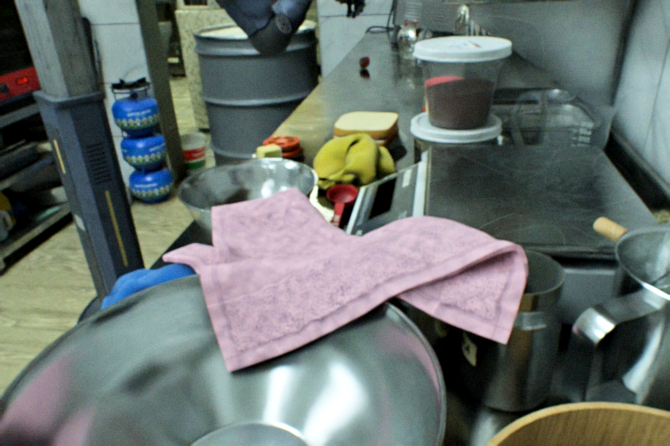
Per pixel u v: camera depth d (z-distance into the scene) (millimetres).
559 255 420
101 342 364
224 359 407
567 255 418
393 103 1201
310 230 547
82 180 1215
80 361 351
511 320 337
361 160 740
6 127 2742
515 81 1334
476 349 379
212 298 392
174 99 5143
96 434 344
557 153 602
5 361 1782
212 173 700
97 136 1198
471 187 529
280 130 1057
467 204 494
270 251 524
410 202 567
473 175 557
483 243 362
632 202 480
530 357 361
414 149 862
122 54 2767
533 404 384
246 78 2475
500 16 769
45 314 2016
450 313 351
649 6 669
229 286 395
